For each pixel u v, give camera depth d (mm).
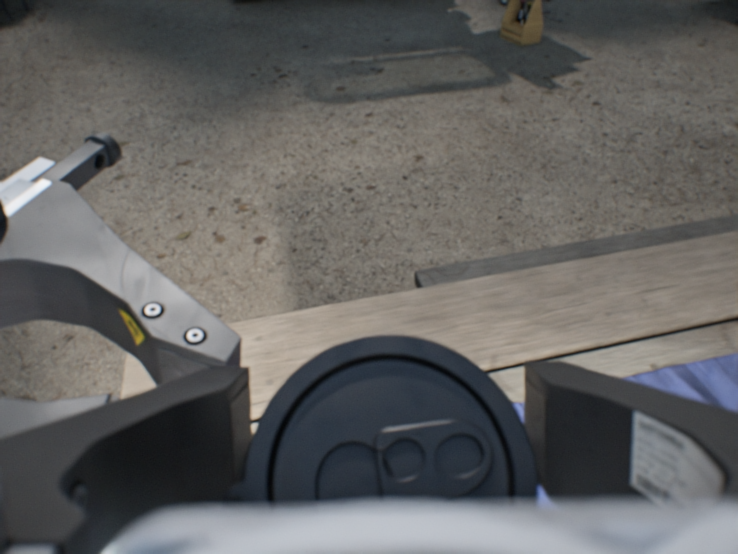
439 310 663
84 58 3726
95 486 83
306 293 1815
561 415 109
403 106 2977
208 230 2107
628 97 3003
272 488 107
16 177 177
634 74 3263
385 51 3694
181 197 2303
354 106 2995
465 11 4410
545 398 113
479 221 2115
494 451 109
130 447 91
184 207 2242
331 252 1985
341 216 2164
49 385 1540
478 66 3425
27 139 2769
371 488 109
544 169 2414
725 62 3385
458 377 113
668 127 2705
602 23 4072
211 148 2642
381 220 2136
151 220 2173
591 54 3554
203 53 3749
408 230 2080
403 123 2813
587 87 3127
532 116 2838
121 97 3172
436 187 2318
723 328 629
